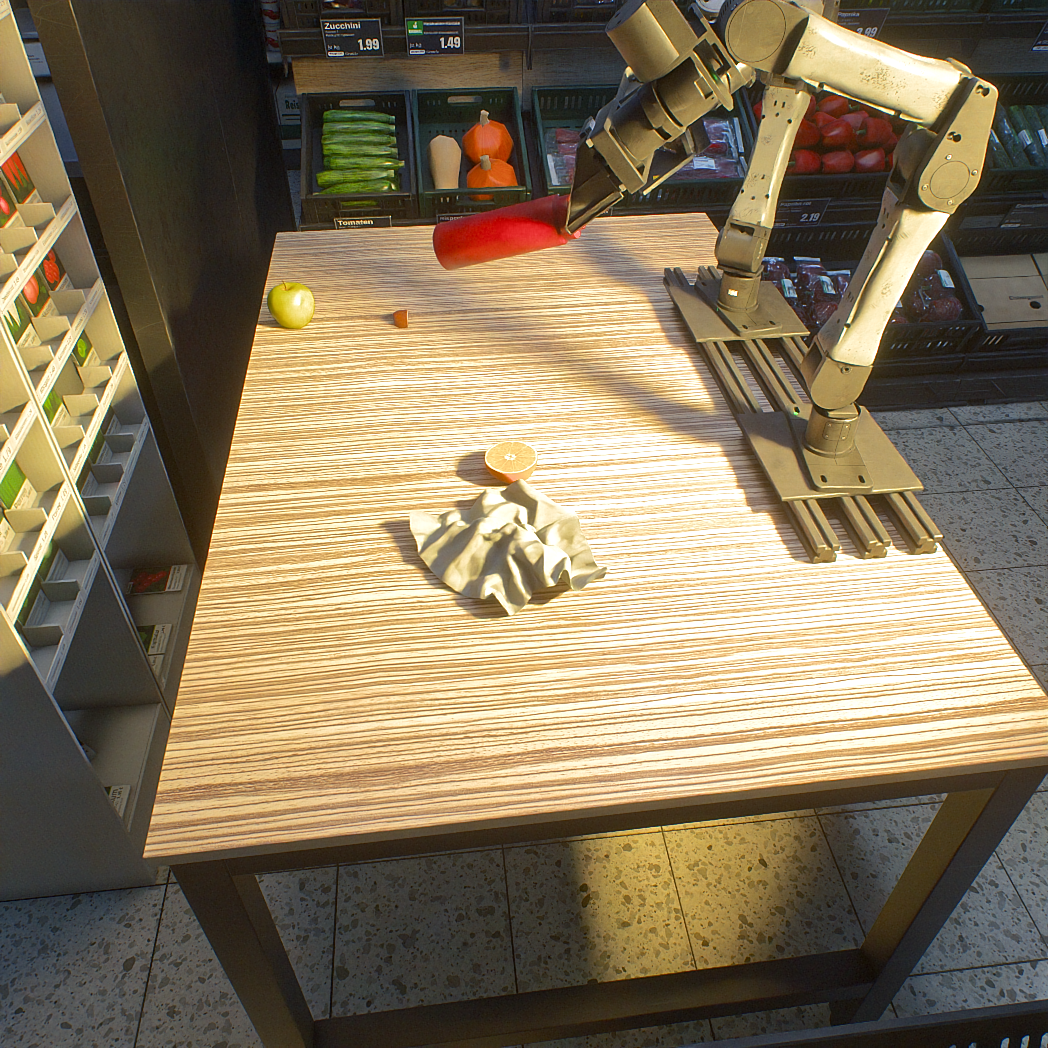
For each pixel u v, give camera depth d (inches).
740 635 38.56
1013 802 36.98
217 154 84.01
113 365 63.28
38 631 49.95
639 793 32.68
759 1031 54.94
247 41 103.23
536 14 90.37
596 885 61.98
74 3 50.51
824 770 33.46
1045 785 68.14
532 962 58.03
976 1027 31.52
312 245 68.85
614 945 58.87
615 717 35.26
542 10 89.90
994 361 104.21
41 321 53.81
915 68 33.63
